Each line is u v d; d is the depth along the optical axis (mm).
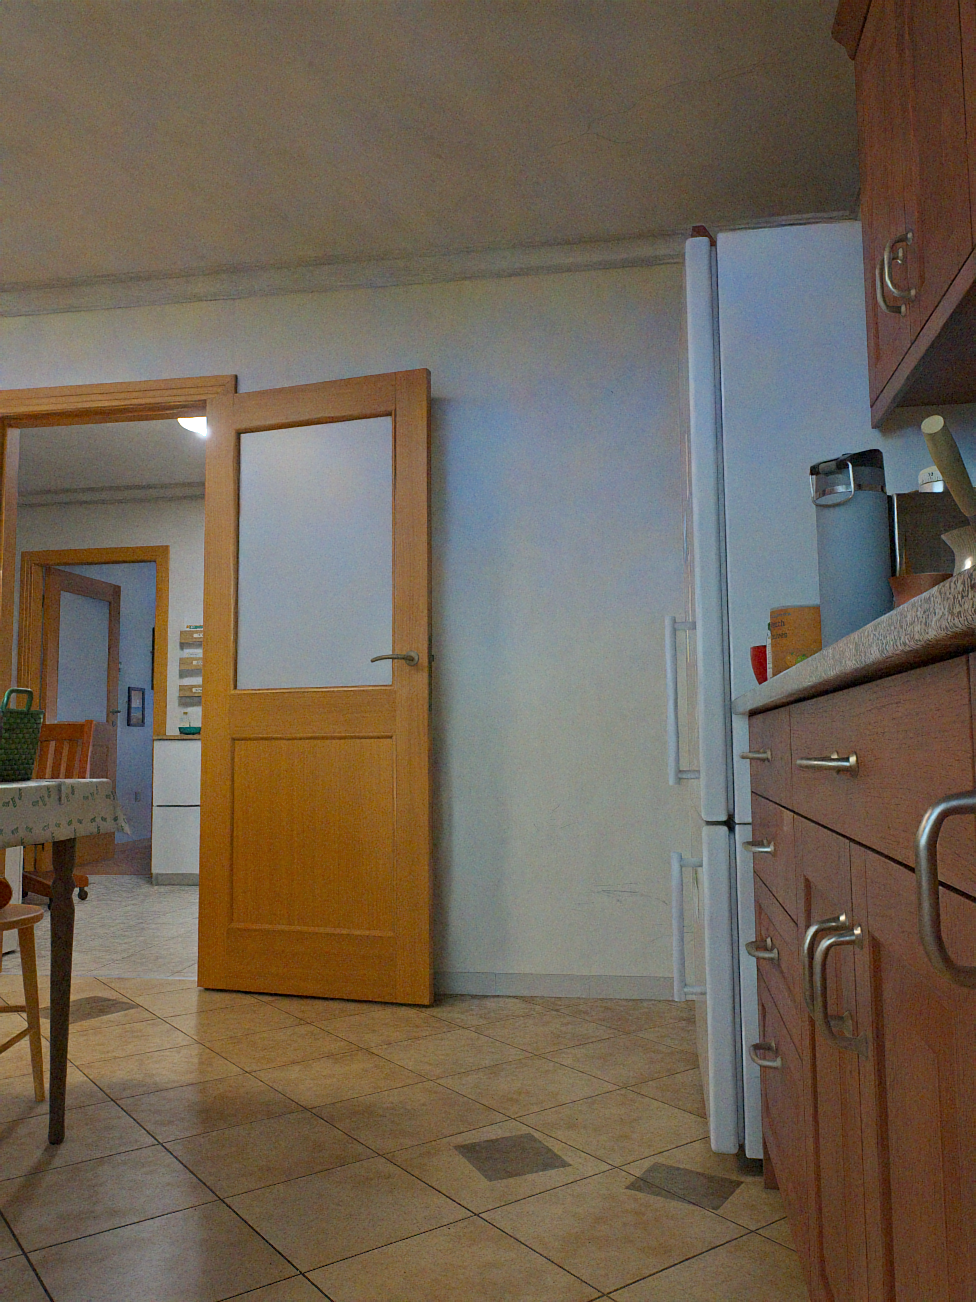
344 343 3693
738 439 2074
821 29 2511
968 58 1358
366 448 3487
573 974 3370
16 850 4215
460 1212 1816
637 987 3326
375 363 3668
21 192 3208
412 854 3290
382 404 3463
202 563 6745
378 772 3362
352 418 3501
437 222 3418
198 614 6708
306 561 3524
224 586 3603
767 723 1656
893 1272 866
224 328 3771
